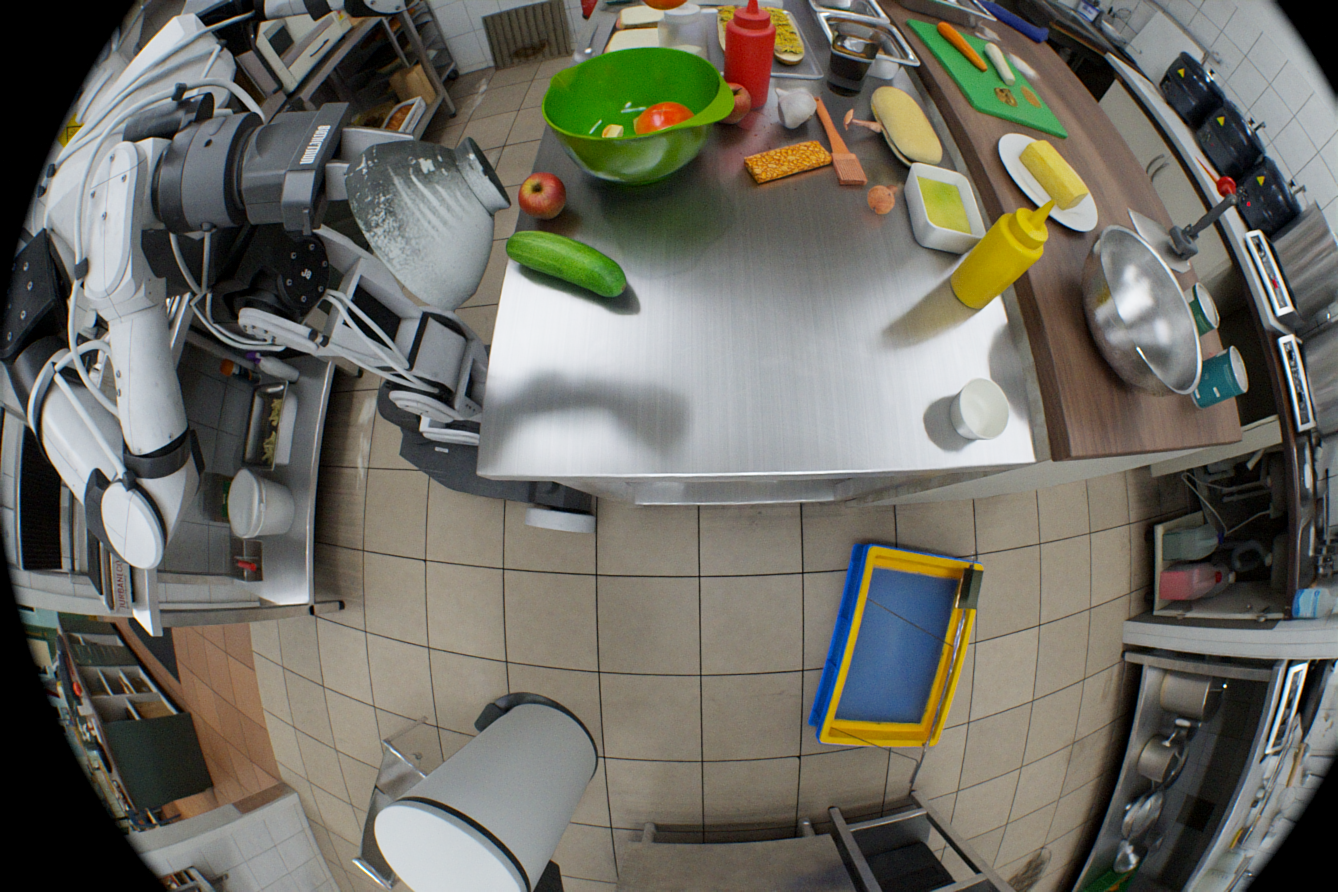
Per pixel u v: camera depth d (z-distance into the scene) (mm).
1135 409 405
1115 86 914
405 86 1377
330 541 1232
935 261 491
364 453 1315
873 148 540
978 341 465
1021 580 1217
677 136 407
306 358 1196
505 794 633
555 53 1827
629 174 453
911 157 499
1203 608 814
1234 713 559
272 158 147
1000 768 1039
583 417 440
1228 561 922
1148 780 765
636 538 1263
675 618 1208
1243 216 646
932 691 1067
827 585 1231
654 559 1249
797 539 1264
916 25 595
